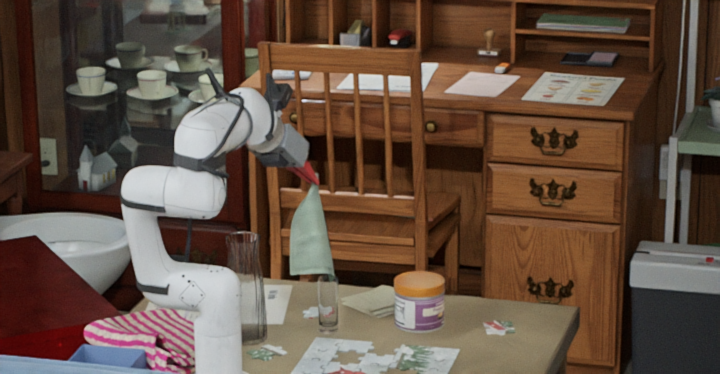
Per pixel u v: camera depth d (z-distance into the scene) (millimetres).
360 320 4101
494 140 5393
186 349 3897
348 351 3955
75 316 4686
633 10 5692
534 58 5747
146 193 3433
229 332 3568
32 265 5004
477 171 5991
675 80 5794
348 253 5410
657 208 5947
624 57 5740
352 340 3997
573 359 5553
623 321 5523
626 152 5315
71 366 3082
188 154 3389
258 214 5717
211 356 3580
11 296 4813
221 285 3537
